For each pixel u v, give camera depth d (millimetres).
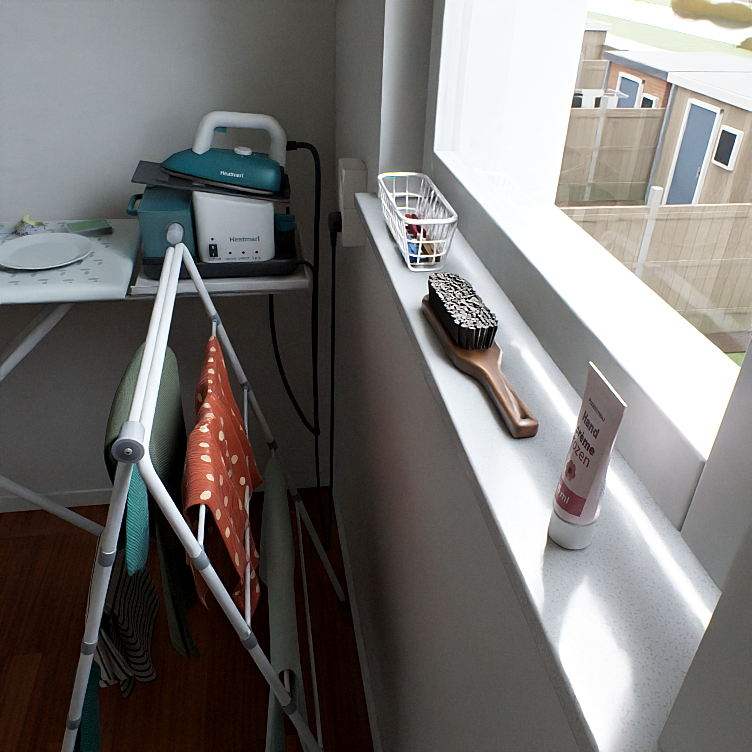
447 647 828
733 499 388
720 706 315
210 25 1488
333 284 1353
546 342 632
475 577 694
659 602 449
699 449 421
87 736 1157
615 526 506
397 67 1024
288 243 1441
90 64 1491
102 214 1661
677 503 442
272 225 1400
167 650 1685
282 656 1047
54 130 1548
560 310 599
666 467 452
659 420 457
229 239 1382
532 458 570
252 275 1431
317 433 1676
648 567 474
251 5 1480
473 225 826
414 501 973
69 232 1494
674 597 453
